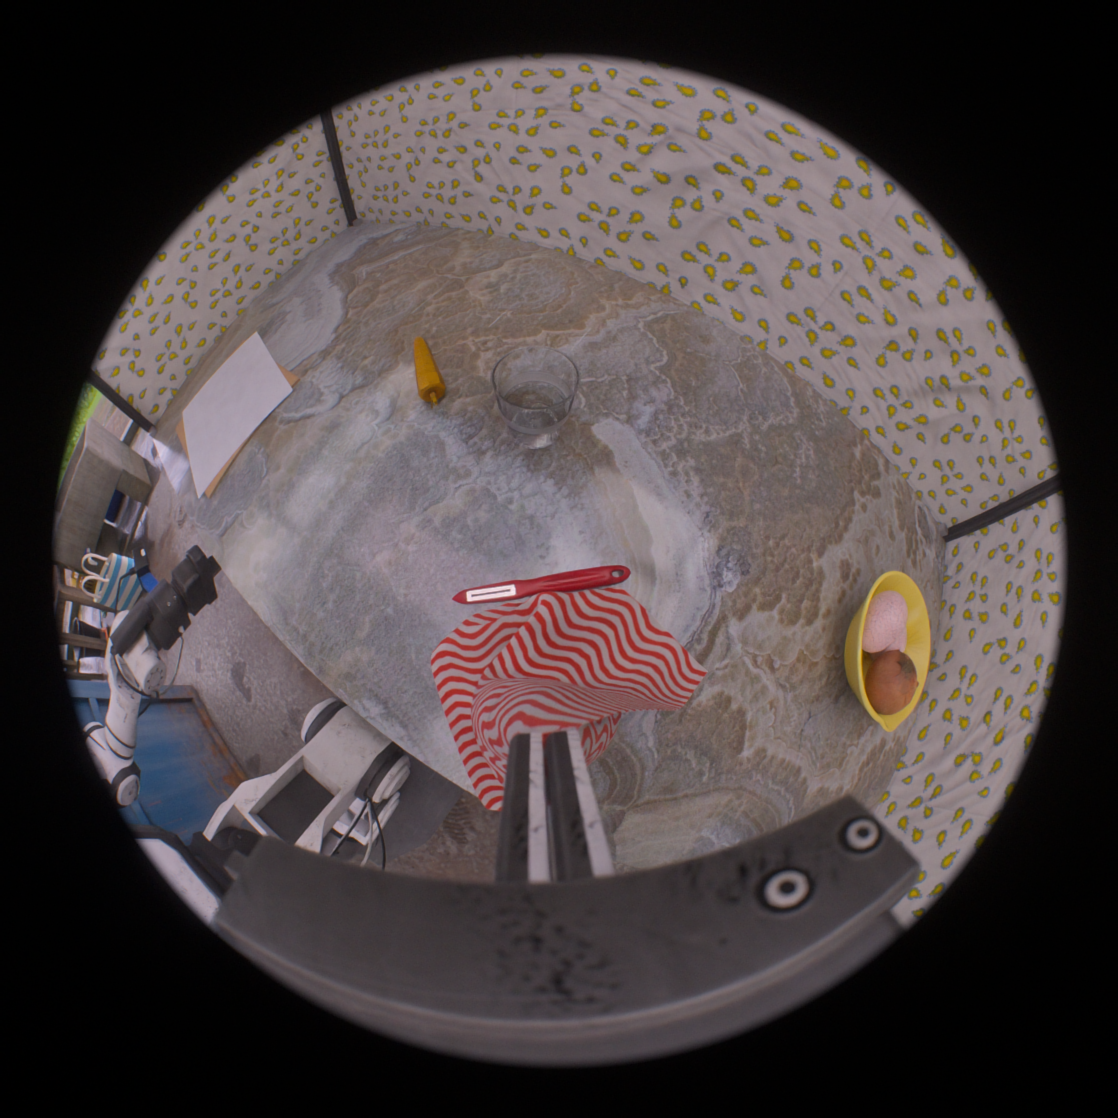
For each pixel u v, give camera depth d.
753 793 0.307
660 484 0.375
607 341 0.418
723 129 0.132
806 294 0.312
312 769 0.418
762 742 0.321
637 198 0.311
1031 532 0.156
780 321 0.381
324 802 0.405
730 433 0.399
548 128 0.217
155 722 0.565
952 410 0.250
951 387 0.225
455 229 0.480
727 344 0.439
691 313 0.449
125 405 0.224
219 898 0.096
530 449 0.373
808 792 0.308
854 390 0.386
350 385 0.380
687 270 0.396
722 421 0.402
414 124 0.204
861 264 0.205
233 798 0.275
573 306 0.431
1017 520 0.197
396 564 0.337
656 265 0.415
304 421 0.366
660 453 0.384
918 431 0.337
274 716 0.973
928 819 0.179
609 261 0.448
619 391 0.399
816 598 0.361
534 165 0.300
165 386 0.328
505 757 0.195
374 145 0.246
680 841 0.292
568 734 0.092
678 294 0.446
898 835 0.215
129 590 0.860
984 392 0.168
